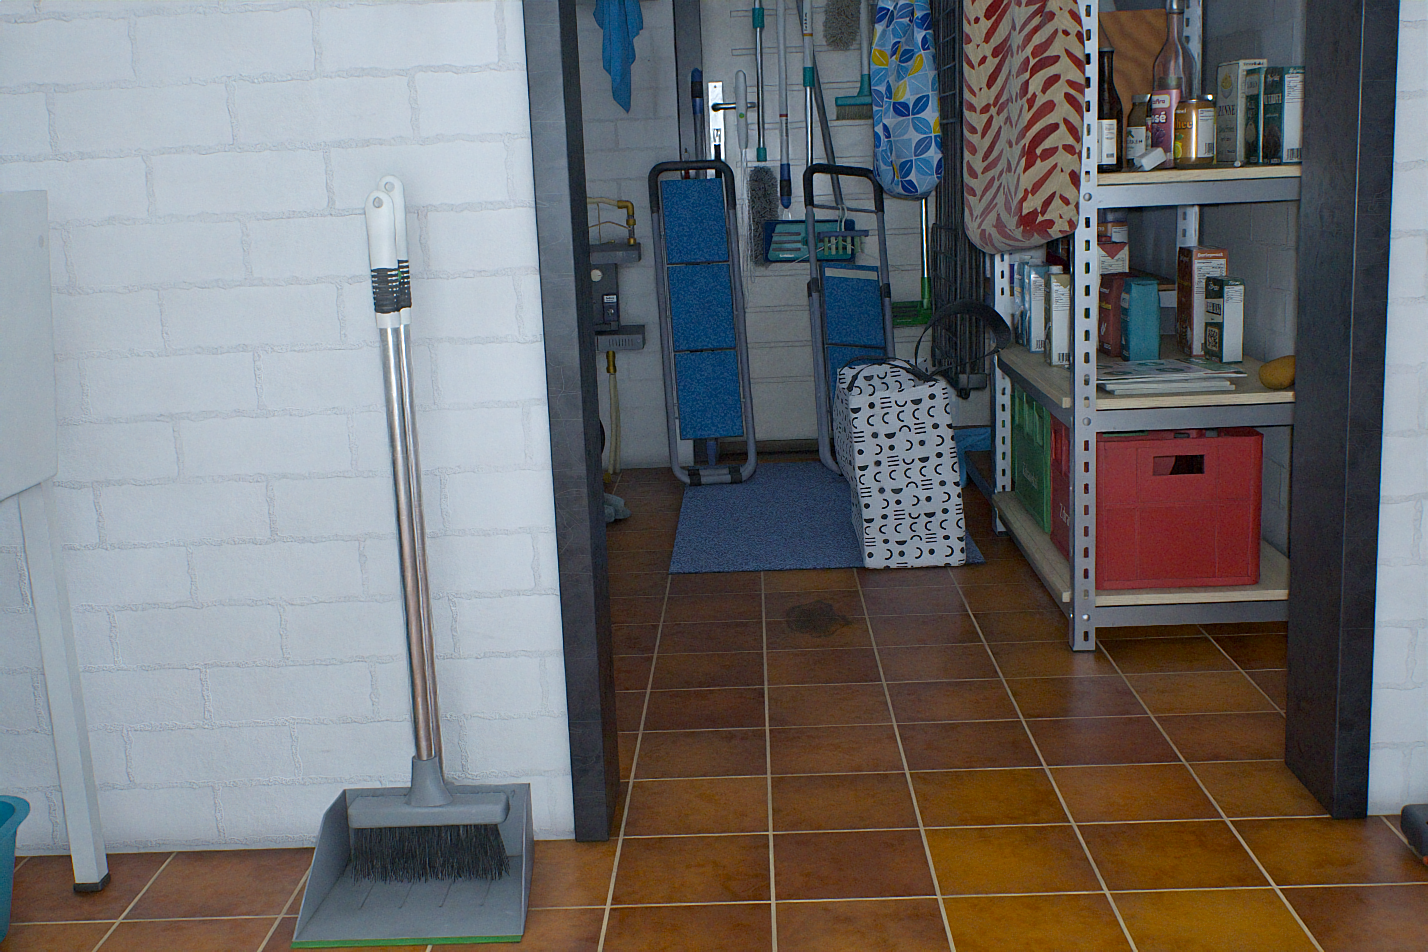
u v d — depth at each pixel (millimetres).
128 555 2066
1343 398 1992
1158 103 2786
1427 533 2019
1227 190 2658
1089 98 2632
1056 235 2631
